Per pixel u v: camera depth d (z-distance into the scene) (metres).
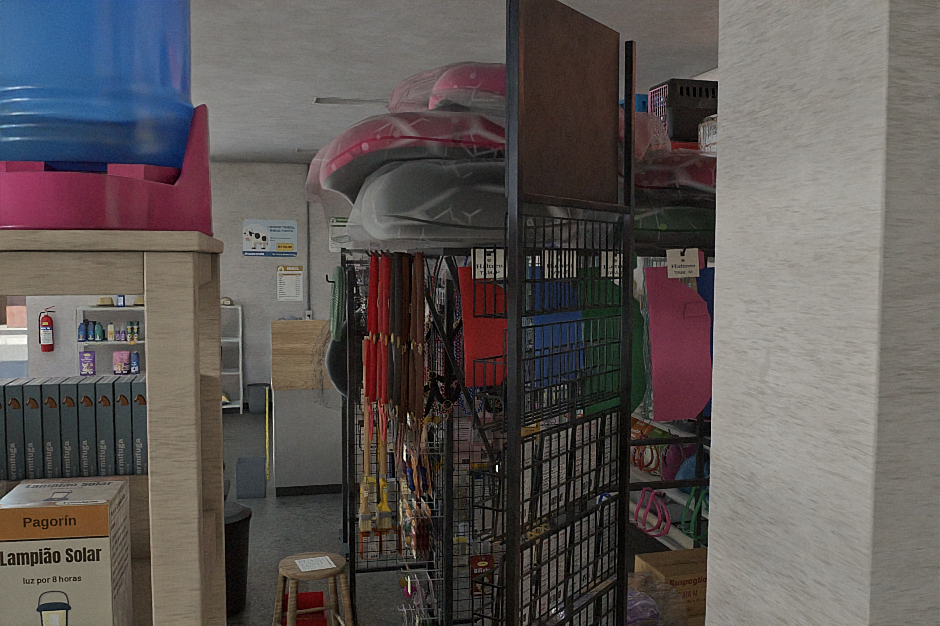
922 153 0.860
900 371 0.869
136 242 0.852
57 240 0.835
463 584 4.795
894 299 0.862
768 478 1.053
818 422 0.956
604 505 1.533
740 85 1.104
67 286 0.853
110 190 0.892
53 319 9.746
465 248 2.221
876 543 0.876
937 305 0.875
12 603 0.898
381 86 5.655
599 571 1.556
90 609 0.915
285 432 6.502
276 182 10.241
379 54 4.758
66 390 1.288
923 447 0.882
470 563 3.578
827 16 0.930
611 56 1.478
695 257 2.241
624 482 1.563
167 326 0.870
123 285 0.865
